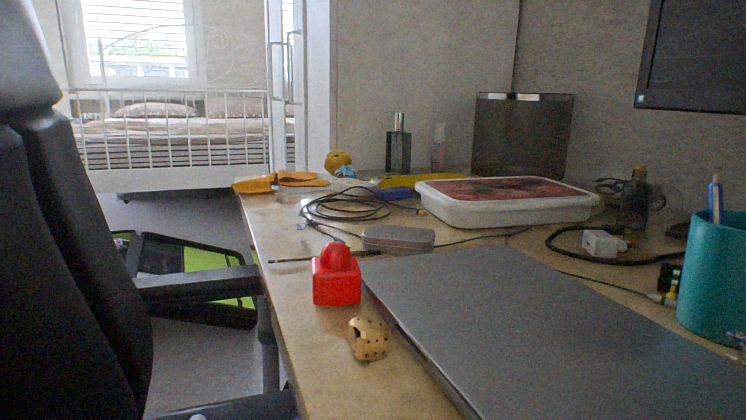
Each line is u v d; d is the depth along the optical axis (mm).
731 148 756
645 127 899
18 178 355
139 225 3074
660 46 674
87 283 432
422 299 432
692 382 319
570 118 993
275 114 2029
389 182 998
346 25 1076
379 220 736
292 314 436
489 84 1232
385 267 505
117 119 3933
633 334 379
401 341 393
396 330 398
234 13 4572
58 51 4194
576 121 1063
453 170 1169
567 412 287
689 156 821
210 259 2194
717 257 389
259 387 1476
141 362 489
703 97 619
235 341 1732
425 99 1184
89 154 2619
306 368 355
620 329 386
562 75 1095
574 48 1055
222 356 1638
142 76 4486
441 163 1139
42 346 321
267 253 588
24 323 310
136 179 2690
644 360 343
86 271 433
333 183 921
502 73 1236
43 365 316
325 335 401
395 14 1106
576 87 1057
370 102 1139
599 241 581
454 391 314
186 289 706
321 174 1087
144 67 4385
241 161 2894
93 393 367
